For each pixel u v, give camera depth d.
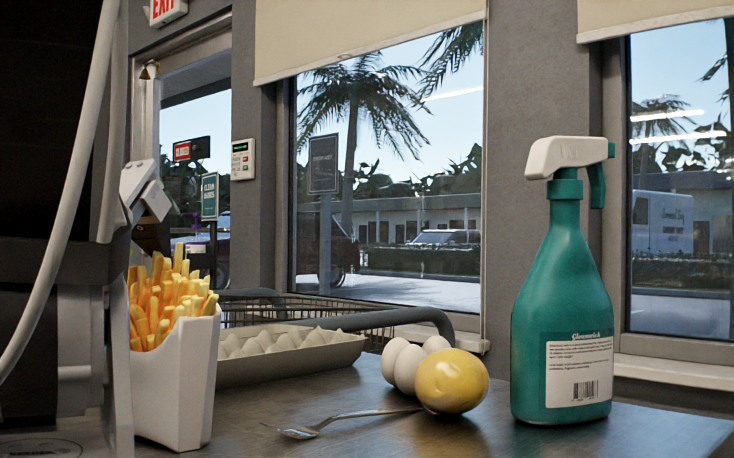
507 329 1.615
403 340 0.675
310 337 0.789
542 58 1.549
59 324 0.227
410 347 0.633
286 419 0.555
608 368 0.561
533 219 1.563
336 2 2.083
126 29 0.201
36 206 0.228
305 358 0.722
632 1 1.361
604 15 1.411
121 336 0.250
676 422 0.544
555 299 0.539
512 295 1.605
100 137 0.229
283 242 2.444
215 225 2.222
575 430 0.529
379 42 1.924
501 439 0.505
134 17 3.281
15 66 0.206
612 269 1.488
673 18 1.287
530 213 1.569
